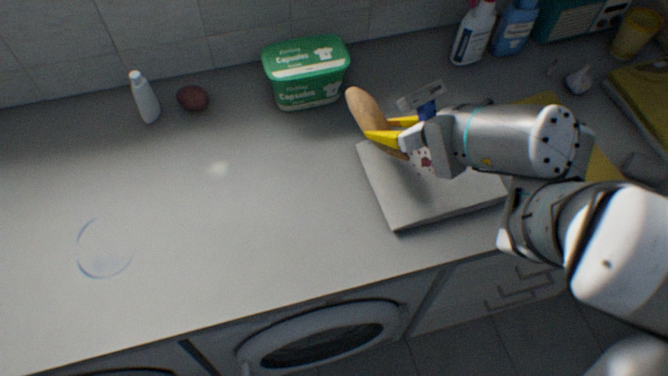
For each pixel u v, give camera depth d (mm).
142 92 1041
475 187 1011
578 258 387
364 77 1202
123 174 1047
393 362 1717
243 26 1129
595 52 1257
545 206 560
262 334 1146
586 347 1753
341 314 1131
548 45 1268
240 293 914
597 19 1241
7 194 1017
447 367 1711
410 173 1027
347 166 1065
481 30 1133
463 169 764
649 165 1017
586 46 1268
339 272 938
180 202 1013
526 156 638
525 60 1239
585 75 1154
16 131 1102
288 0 1103
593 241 373
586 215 389
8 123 1113
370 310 1168
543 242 558
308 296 913
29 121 1117
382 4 1188
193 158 1070
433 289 1271
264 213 1002
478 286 1291
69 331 874
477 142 699
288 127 1118
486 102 723
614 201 365
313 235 978
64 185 1030
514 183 745
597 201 396
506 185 1045
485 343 1756
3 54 1022
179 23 1076
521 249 704
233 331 1017
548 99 1168
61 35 1021
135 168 1055
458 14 1286
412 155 1050
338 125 1123
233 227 985
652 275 330
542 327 1788
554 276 1444
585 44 1272
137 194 1021
